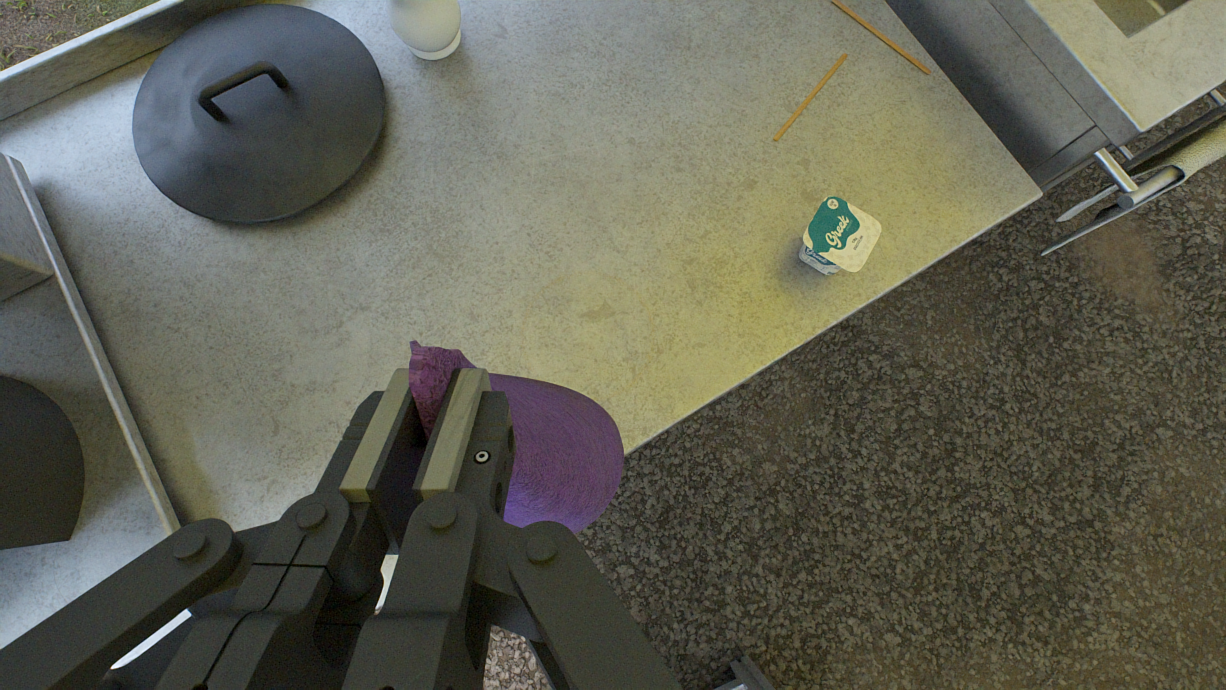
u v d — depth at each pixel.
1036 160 0.647
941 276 1.435
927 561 1.286
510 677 1.217
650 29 0.665
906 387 1.371
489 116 0.636
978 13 0.619
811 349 1.387
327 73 0.609
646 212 0.615
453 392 0.130
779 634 1.247
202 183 0.583
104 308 0.579
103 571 0.498
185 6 0.621
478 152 0.626
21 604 0.491
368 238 0.602
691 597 1.259
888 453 1.336
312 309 0.584
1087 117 0.577
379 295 0.588
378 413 0.125
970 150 0.640
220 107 0.592
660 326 0.588
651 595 1.258
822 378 1.372
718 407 1.351
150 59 0.642
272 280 0.589
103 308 0.579
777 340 0.587
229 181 0.582
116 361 0.568
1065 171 0.744
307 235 0.601
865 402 1.361
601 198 0.617
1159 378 1.390
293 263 0.594
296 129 0.590
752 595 1.263
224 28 0.623
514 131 0.632
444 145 0.627
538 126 0.634
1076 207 0.734
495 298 0.590
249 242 0.598
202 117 0.590
